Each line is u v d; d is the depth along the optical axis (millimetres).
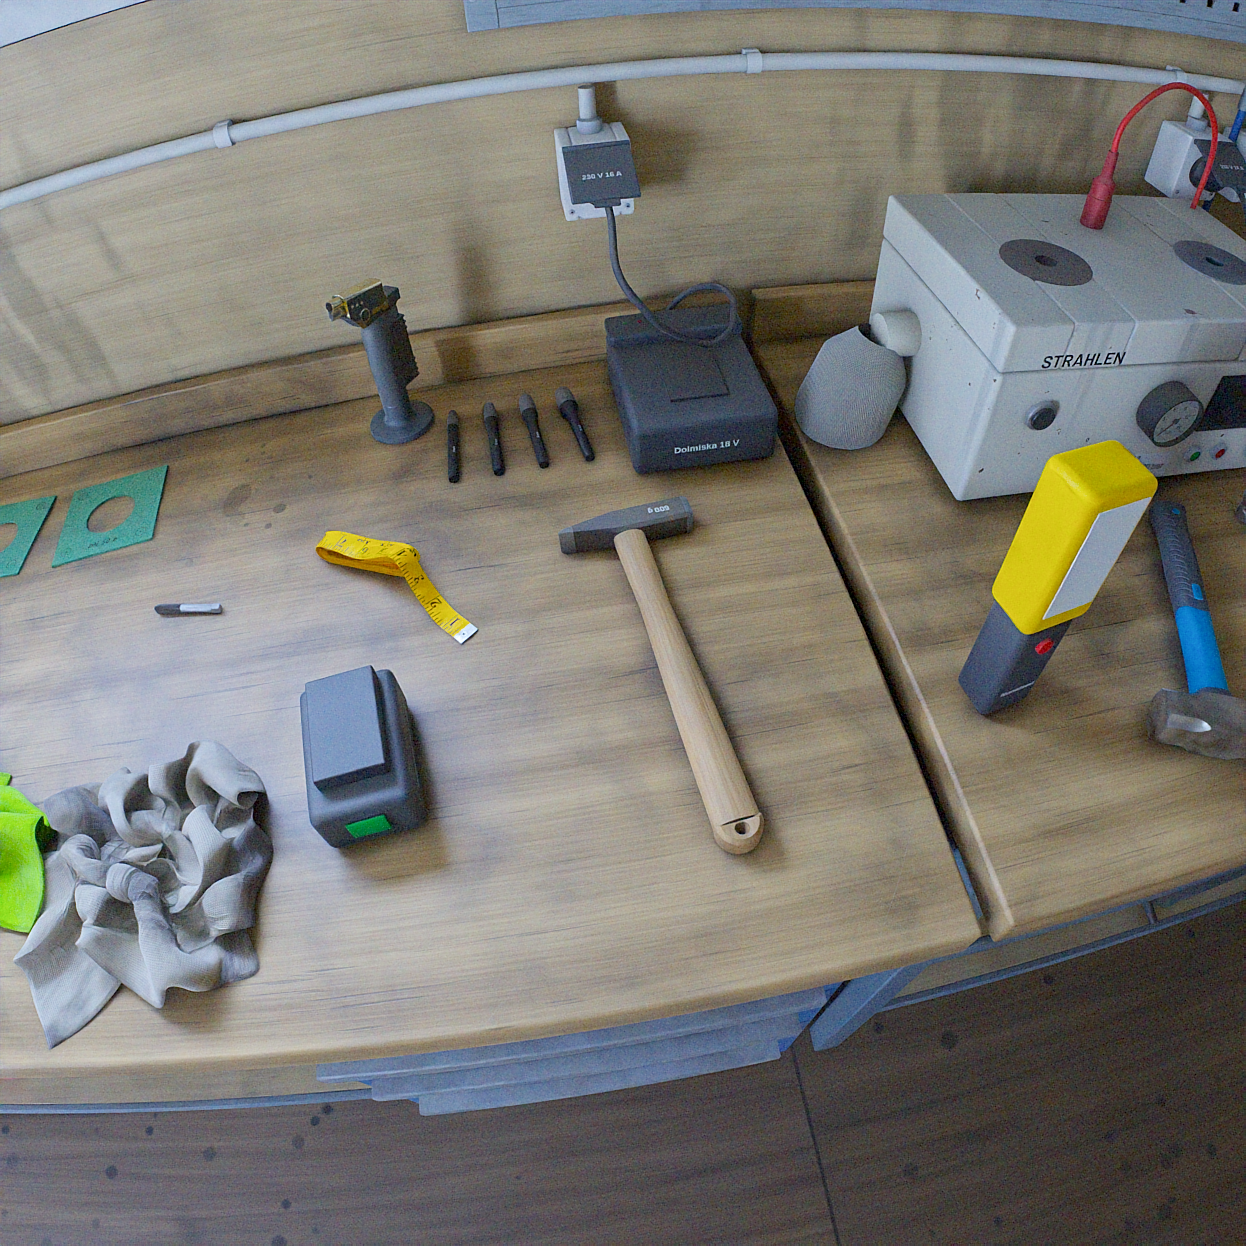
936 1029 1221
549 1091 897
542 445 779
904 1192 1071
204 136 616
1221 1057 1132
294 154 666
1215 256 638
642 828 544
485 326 833
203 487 791
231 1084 1047
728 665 623
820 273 865
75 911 497
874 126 731
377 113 653
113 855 527
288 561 716
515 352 855
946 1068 1181
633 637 643
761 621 647
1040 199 704
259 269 749
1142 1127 1084
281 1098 1037
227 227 706
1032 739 568
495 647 644
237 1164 1122
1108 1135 1085
